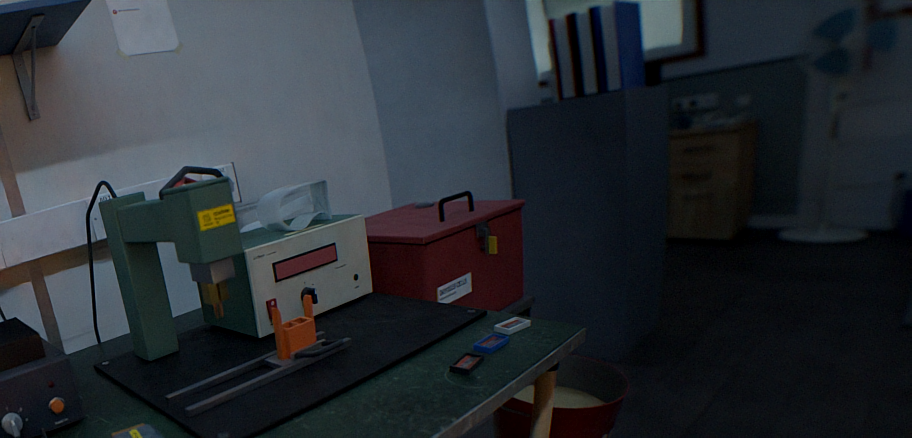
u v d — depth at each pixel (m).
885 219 1.226
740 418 0.869
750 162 1.689
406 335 0.609
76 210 0.966
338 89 1.079
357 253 0.768
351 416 0.493
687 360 1.175
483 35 1.455
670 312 1.467
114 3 0.916
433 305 0.672
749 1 1.488
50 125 0.950
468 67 1.578
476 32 1.477
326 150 1.107
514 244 0.825
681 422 0.974
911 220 1.084
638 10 1.035
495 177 1.659
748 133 1.616
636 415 1.091
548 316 1.598
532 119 1.403
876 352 0.770
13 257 0.959
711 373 1.066
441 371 0.506
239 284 0.759
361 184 1.154
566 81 1.243
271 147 1.070
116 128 0.981
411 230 0.811
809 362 0.883
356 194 1.156
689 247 1.924
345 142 1.116
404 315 0.674
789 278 1.273
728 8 1.591
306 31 1.026
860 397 0.698
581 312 1.448
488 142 1.631
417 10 1.677
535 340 0.483
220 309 0.610
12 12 0.692
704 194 1.821
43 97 0.934
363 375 0.550
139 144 0.999
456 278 0.791
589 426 0.608
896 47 0.963
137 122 0.987
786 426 0.766
